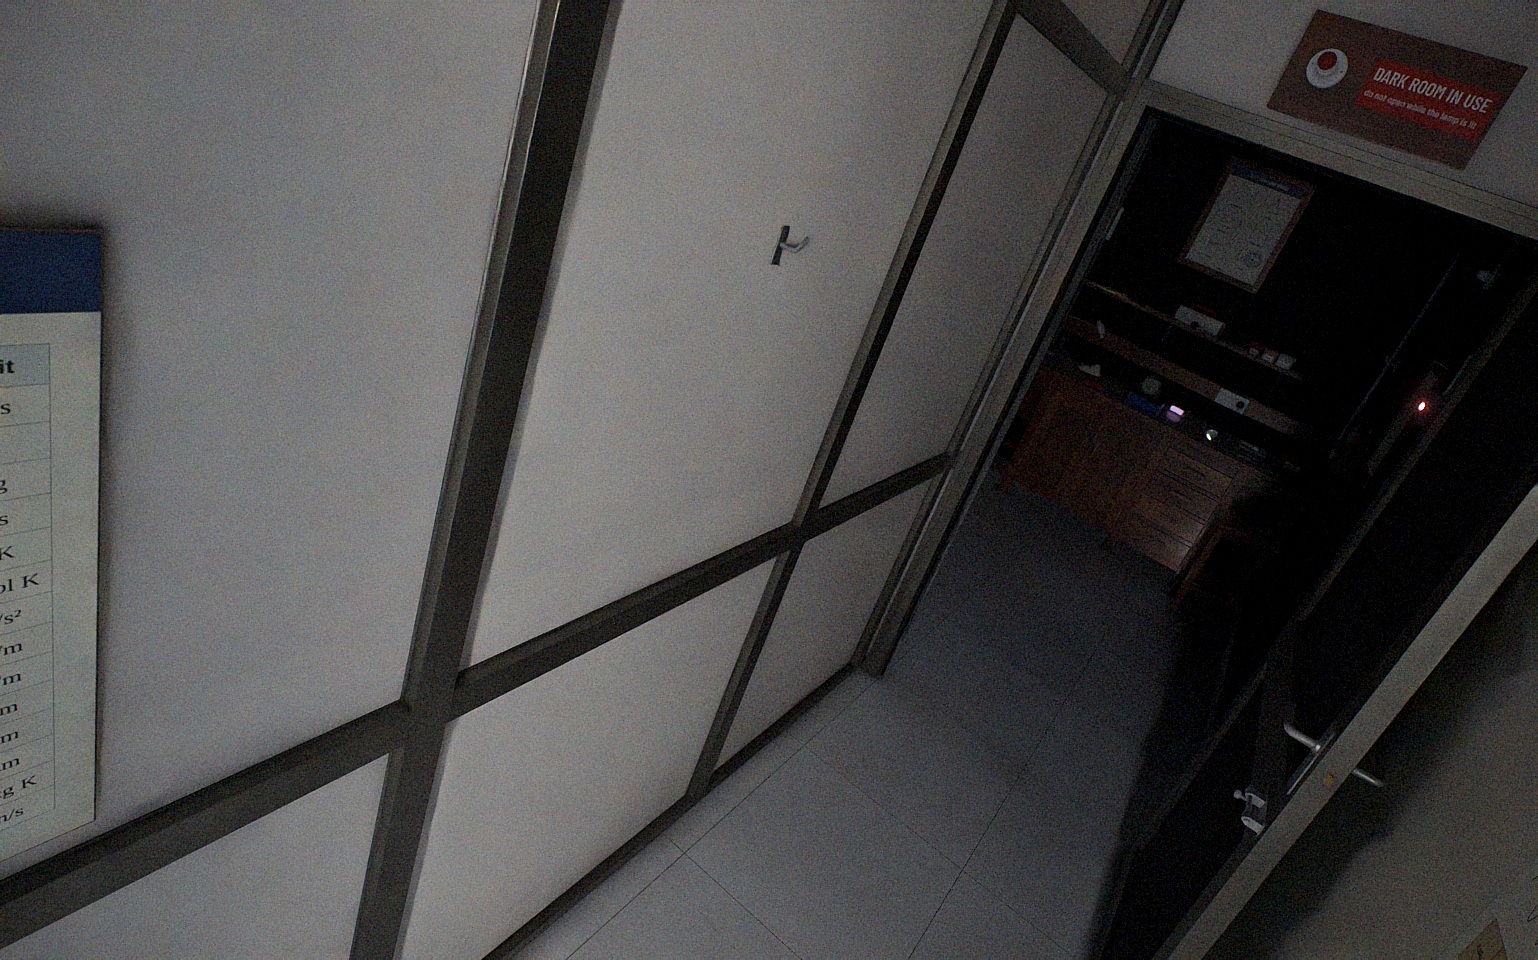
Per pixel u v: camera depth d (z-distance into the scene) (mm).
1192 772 2498
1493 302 3036
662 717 1902
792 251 1329
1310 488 4631
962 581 4080
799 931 2102
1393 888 1299
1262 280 4951
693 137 1060
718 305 1286
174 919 987
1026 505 5299
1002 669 3507
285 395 781
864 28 1245
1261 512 5139
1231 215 4983
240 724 926
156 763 862
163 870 938
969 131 1717
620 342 1139
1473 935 999
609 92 917
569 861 1869
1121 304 5421
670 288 1170
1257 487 4612
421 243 820
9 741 706
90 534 679
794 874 2246
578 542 1289
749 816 2365
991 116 1770
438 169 796
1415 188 2071
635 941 1932
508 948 1782
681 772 2188
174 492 740
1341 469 3823
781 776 2541
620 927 1949
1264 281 4989
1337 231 4741
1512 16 1947
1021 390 2919
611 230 1022
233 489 784
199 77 608
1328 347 4880
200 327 691
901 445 2358
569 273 1000
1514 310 1941
